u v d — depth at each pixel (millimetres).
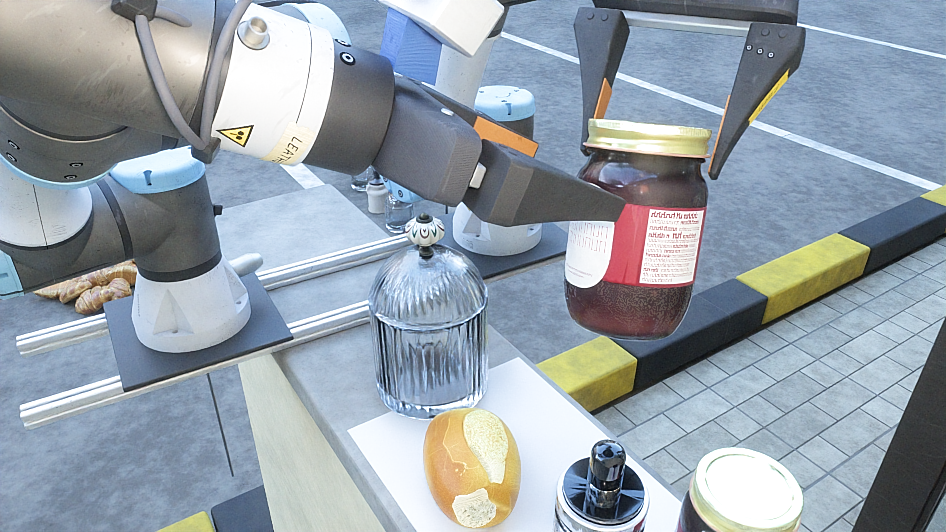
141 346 784
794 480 494
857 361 2233
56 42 242
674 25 444
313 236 1058
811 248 2599
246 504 1583
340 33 395
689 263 410
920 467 1169
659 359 2103
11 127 298
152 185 693
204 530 1523
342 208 1138
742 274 2440
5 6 232
